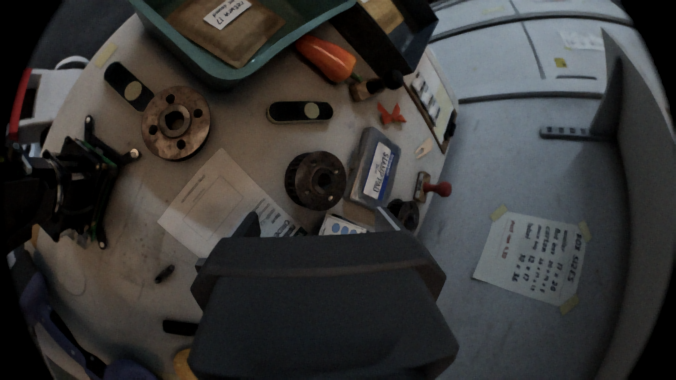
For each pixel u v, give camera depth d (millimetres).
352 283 70
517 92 402
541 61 427
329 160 236
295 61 225
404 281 70
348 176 294
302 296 63
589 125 218
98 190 93
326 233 255
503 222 327
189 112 140
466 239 370
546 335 163
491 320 252
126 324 120
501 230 323
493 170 395
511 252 288
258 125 212
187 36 137
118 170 111
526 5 529
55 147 58
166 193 160
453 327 293
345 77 235
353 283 70
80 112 78
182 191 170
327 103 250
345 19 227
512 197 334
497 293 271
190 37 140
